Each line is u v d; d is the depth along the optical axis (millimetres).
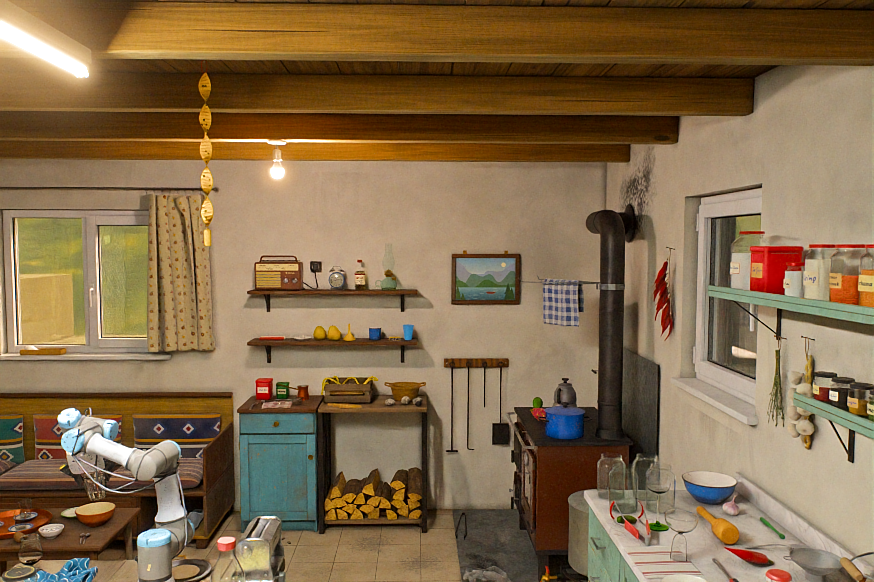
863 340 2126
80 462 2315
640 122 3626
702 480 2903
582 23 1972
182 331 4875
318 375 5064
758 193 2946
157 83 2747
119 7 1934
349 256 5013
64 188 4830
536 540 3991
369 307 5041
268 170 4957
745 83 2812
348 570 4183
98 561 2408
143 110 2798
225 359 5037
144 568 2068
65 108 2760
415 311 5053
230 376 5046
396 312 5049
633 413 4318
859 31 1995
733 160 3001
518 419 4691
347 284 5026
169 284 4856
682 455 3579
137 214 5025
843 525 2226
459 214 5015
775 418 2649
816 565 2185
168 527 2179
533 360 5101
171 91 2751
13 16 1552
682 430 3579
